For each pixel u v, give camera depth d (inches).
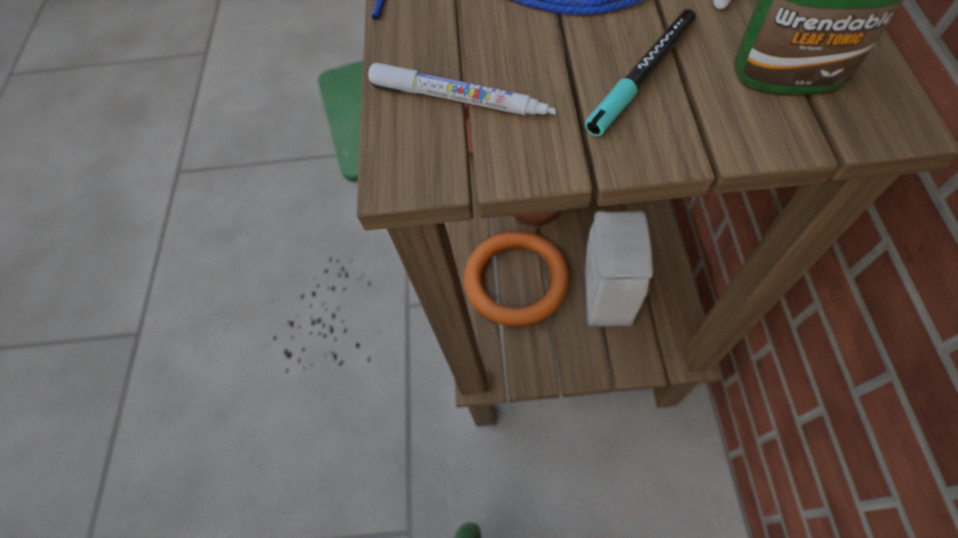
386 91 16.79
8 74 64.59
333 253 50.12
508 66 16.97
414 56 17.45
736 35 17.01
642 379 33.44
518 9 18.20
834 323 25.21
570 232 38.70
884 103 15.38
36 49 66.41
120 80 62.88
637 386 33.27
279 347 46.06
